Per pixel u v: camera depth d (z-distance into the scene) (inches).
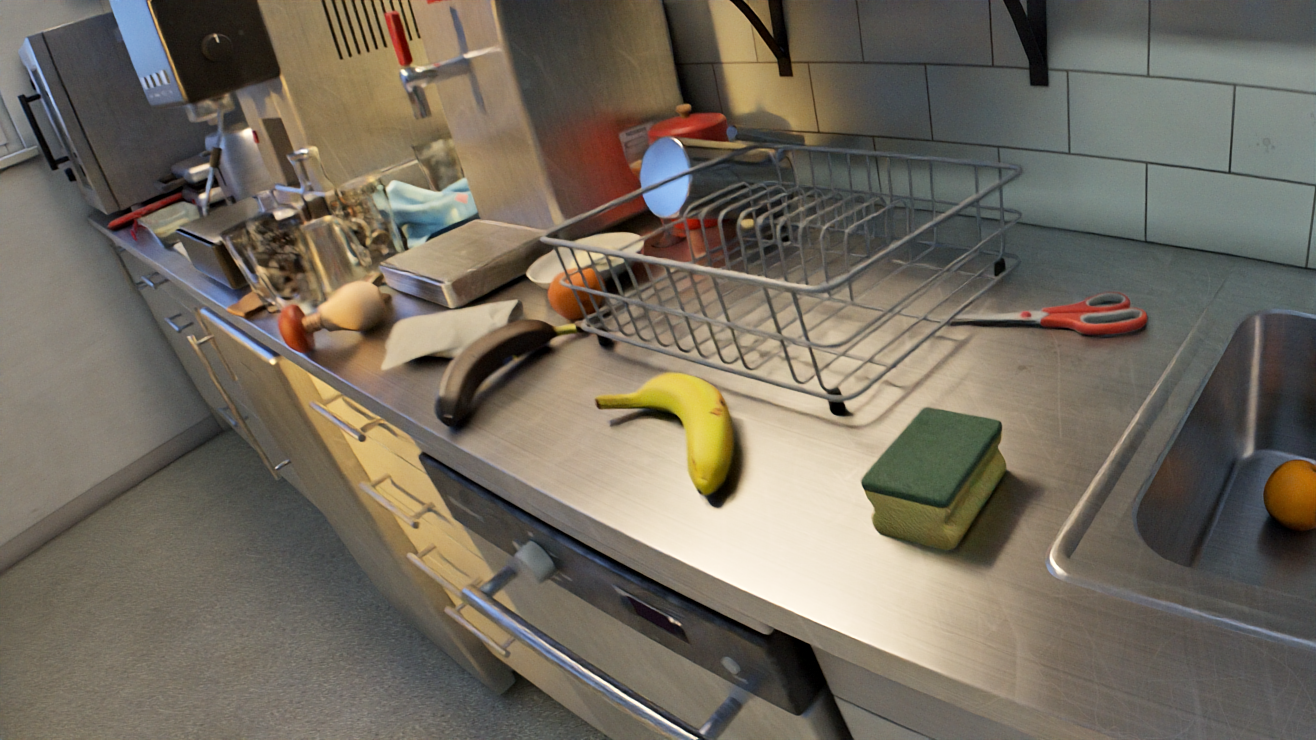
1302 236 33.24
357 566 59.26
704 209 32.02
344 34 34.48
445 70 29.09
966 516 19.27
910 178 32.14
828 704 23.29
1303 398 31.76
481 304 30.49
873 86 36.55
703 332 28.17
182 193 51.74
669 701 27.77
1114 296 30.34
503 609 25.82
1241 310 30.10
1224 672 16.01
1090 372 26.14
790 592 17.40
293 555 59.19
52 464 54.42
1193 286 32.06
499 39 28.47
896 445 19.59
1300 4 28.05
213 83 28.01
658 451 21.76
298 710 45.14
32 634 43.45
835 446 22.31
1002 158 36.32
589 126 34.09
